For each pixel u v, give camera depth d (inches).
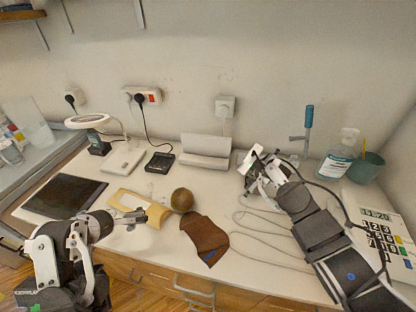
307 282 14.65
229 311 32.26
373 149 23.83
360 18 15.48
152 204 20.02
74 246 8.13
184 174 25.10
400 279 13.69
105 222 11.70
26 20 21.42
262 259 16.12
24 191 23.46
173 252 16.93
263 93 22.58
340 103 21.04
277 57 19.51
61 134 32.78
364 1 14.62
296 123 24.19
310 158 27.25
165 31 20.35
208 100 25.05
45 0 20.56
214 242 17.12
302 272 15.28
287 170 14.86
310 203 11.80
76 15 21.13
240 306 25.56
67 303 7.06
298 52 18.68
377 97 19.51
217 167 25.44
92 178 24.74
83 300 7.52
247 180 20.15
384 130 21.74
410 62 16.52
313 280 14.74
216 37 19.61
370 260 8.88
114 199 20.59
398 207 19.35
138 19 19.87
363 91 19.51
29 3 20.14
